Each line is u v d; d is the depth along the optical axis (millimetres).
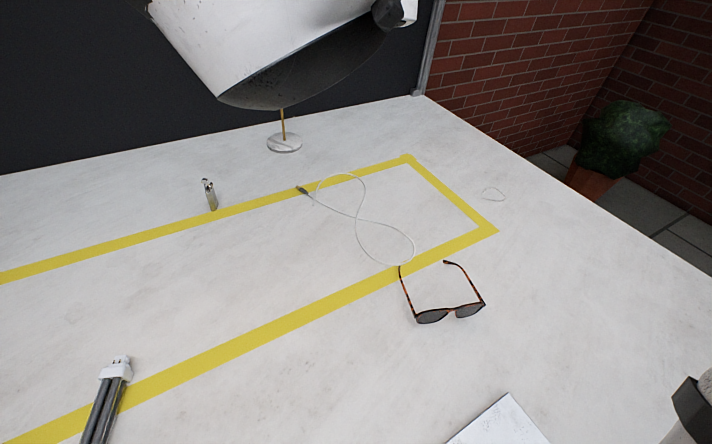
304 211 793
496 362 557
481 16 1491
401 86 1291
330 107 1182
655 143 1892
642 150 1768
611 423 501
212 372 513
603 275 715
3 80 704
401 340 573
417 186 897
